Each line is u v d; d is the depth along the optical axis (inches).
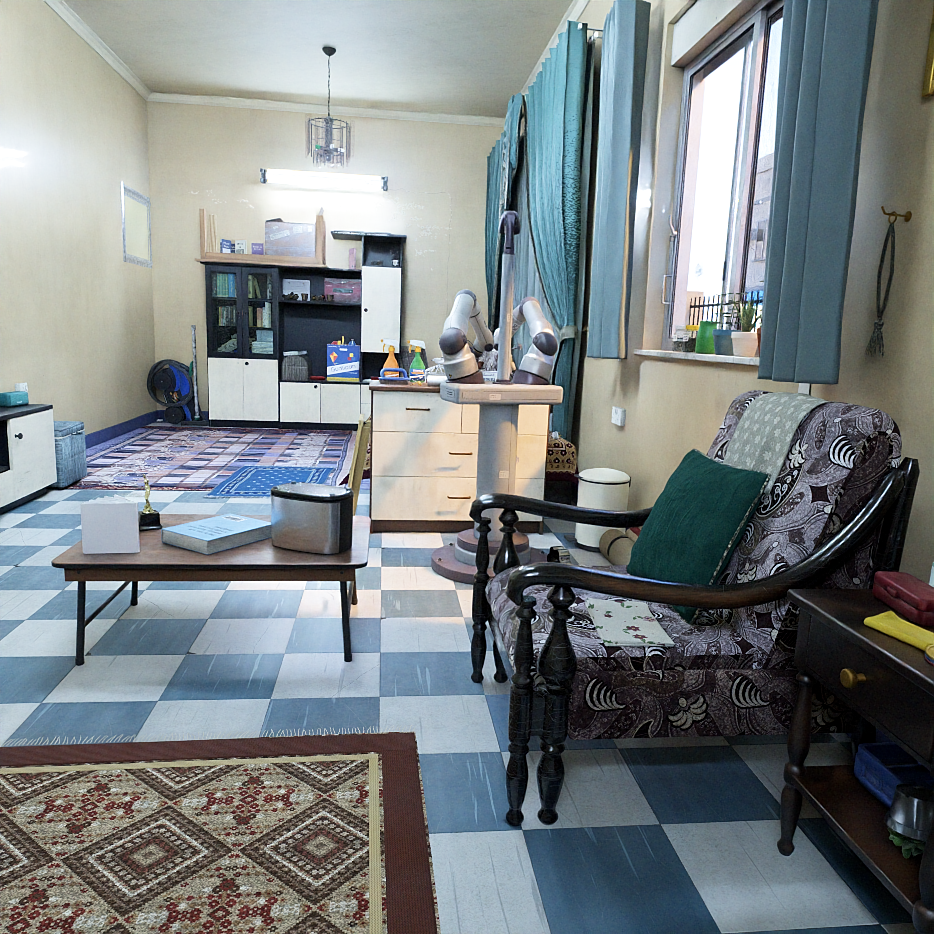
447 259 312.56
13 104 186.59
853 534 61.00
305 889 54.41
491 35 219.88
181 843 58.70
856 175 76.00
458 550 128.68
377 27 217.38
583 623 67.73
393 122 300.68
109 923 50.64
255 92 282.46
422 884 55.26
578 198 177.46
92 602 108.23
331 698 82.91
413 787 66.99
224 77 266.73
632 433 150.89
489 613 83.96
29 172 195.59
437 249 311.38
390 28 217.73
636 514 86.23
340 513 91.34
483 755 72.87
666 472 132.51
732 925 52.78
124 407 270.77
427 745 74.24
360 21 213.63
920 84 70.99
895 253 74.04
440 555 131.55
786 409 71.33
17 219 189.68
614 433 162.59
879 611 53.88
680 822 63.89
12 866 55.52
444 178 306.71
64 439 175.88
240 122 294.21
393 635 100.77
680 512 72.71
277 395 297.75
